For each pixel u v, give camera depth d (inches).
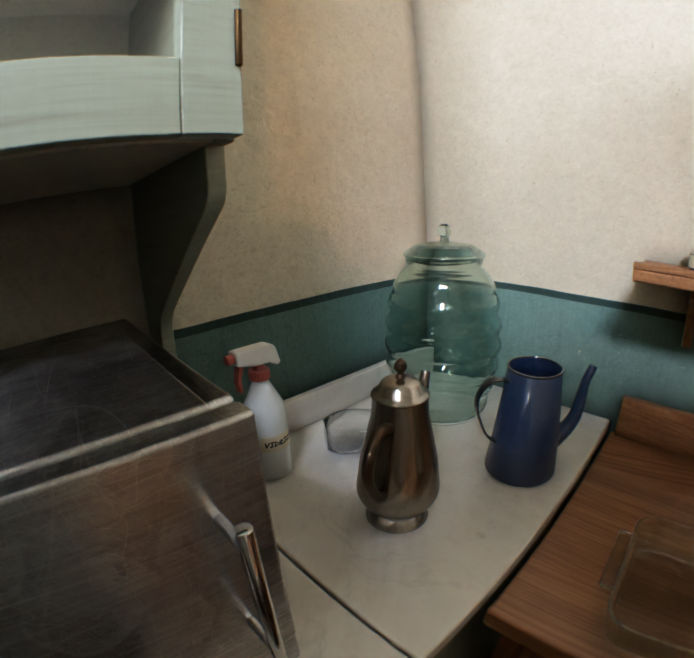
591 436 27.66
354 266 34.89
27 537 6.26
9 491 6.14
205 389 10.73
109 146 10.20
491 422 31.67
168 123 10.43
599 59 22.59
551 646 13.18
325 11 27.07
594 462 25.68
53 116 8.20
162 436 8.51
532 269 32.74
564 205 28.99
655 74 19.78
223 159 13.47
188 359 26.52
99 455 7.67
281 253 29.80
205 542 9.36
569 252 29.74
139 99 9.65
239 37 10.84
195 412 9.67
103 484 7.38
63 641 6.83
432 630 14.58
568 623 14.00
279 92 26.54
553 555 18.39
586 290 29.35
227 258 27.00
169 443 8.34
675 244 22.73
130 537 7.93
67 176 13.56
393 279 38.55
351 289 35.19
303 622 15.52
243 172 26.33
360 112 31.83
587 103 24.74
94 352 14.24
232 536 8.74
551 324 32.51
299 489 25.32
